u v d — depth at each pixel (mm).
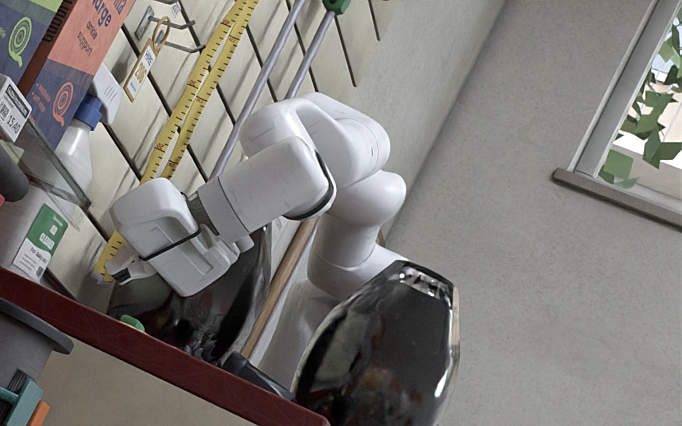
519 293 4110
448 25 3915
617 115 4274
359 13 3204
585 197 4141
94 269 2467
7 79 1419
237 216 2049
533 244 4136
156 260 2082
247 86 2821
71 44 1578
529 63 4266
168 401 1724
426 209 4218
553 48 4264
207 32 2570
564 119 4207
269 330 3511
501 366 4070
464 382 4078
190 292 2160
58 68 1574
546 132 4207
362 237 2542
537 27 4288
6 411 1539
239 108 2829
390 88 3696
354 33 3226
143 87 2437
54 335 1538
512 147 4215
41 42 1550
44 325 1531
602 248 4098
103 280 2494
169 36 2447
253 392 1708
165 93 2519
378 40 3404
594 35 4251
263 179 2032
